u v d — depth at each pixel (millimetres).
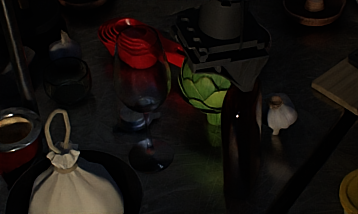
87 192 1033
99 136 1269
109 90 1348
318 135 1237
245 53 984
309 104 1289
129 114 1276
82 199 1032
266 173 1187
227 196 1160
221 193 1165
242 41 957
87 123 1293
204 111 1220
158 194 1173
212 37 962
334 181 1167
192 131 1263
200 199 1160
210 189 1173
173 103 1313
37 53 1408
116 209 1067
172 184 1185
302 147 1221
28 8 1412
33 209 1054
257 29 992
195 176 1193
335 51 1381
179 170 1204
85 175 1041
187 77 1192
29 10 1415
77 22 1493
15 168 1151
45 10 1434
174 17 1483
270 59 1377
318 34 1418
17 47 1139
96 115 1305
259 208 1140
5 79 1329
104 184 1054
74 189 1030
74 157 1011
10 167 1149
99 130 1279
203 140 1247
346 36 1408
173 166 1211
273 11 1476
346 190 1071
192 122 1278
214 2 931
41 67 1404
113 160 1141
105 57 1412
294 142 1230
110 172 1155
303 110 1280
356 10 1461
